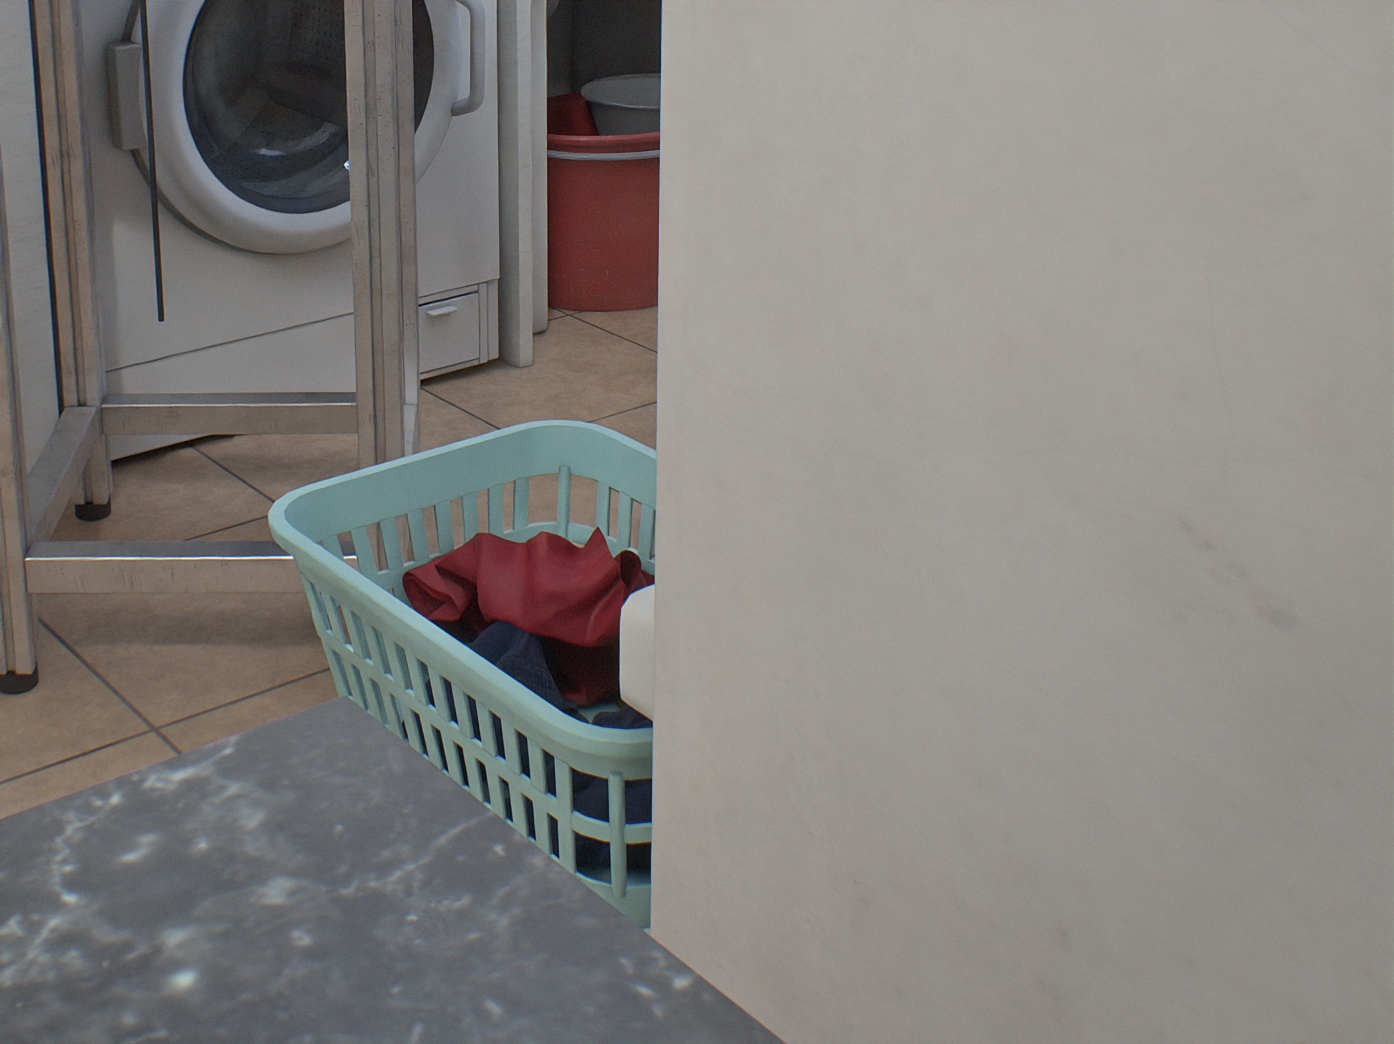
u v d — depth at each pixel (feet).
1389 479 2.138
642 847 3.851
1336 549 2.205
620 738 3.477
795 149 2.816
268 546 5.991
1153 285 2.349
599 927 0.562
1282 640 2.283
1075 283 2.444
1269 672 2.304
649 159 9.157
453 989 0.538
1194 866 2.441
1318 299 2.173
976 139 2.537
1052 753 2.603
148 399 7.170
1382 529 2.155
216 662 6.227
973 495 2.643
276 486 7.511
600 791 3.952
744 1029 0.520
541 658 4.265
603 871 3.925
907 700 2.813
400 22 6.716
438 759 4.091
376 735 0.663
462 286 8.436
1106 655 2.501
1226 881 2.405
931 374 2.670
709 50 2.933
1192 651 2.390
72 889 0.584
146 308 7.582
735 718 3.144
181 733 5.827
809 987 3.102
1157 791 2.469
